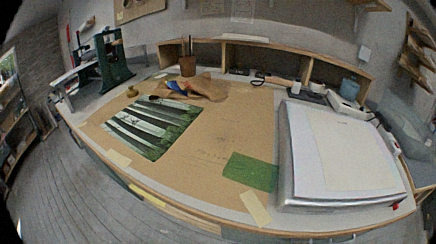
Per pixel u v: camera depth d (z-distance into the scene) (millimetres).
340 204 132
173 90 465
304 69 571
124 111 381
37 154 768
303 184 170
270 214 172
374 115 360
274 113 391
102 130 302
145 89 516
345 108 372
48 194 479
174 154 262
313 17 482
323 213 151
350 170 176
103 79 495
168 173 226
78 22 796
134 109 391
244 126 340
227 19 632
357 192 139
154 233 705
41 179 535
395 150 209
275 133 321
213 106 410
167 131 315
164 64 744
